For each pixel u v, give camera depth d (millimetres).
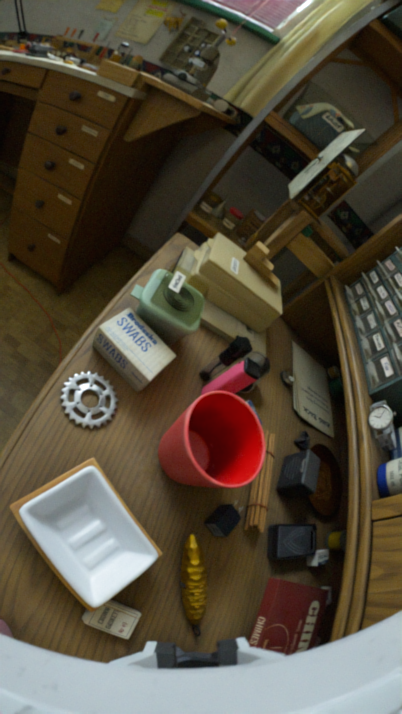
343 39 240
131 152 698
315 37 350
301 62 471
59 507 207
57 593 176
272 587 246
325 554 357
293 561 345
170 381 377
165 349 342
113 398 311
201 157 1005
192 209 881
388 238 417
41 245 865
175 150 1000
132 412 322
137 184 992
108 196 832
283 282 1404
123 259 1426
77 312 1107
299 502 412
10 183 1172
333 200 492
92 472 219
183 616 226
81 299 1148
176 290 330
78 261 1037
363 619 132
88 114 470
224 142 923
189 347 428
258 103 659
